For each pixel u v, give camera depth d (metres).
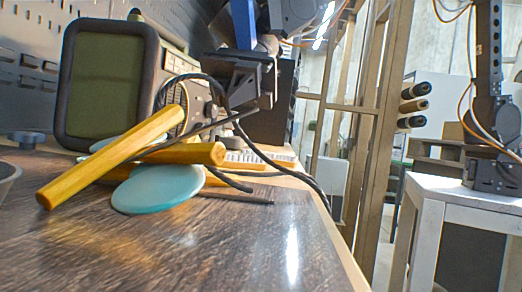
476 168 0.657
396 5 2.069
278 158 0.668
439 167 2.172
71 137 0.475
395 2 2.071
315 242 0.215
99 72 0.466
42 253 0.147
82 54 0.472
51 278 0.128
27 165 0.328
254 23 0.447
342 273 0.171
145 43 0.444
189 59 0.579
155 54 0.446
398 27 2.072
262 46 0.469
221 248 0.182
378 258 2.852
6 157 0.354
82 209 0.216
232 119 0.274
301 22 0.481
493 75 0.647
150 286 0.132
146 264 0.151
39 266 0.135
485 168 0.650
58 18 0.624
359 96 2.885
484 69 0.658
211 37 1.782
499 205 0.523
